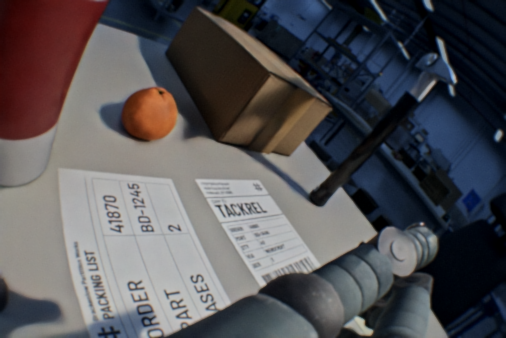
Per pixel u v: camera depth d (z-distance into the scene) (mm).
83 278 135
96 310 125
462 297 586
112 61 359
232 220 269
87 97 264
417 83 316
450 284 656
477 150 14979
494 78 10022
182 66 456
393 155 2432
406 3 12146
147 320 142
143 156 258
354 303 57
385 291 66
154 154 271
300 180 443
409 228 90
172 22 4884
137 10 4191
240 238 256
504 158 13379
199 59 423
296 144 462
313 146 3041
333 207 444
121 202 200
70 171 185
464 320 2056
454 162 16209
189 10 7648
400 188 6144
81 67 296
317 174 512
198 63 423
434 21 11185
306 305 52
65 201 164
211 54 403
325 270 63
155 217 213
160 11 4136
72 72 130
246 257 241
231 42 374
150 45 505
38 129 127
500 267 547
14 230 120
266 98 348
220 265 217
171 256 194
